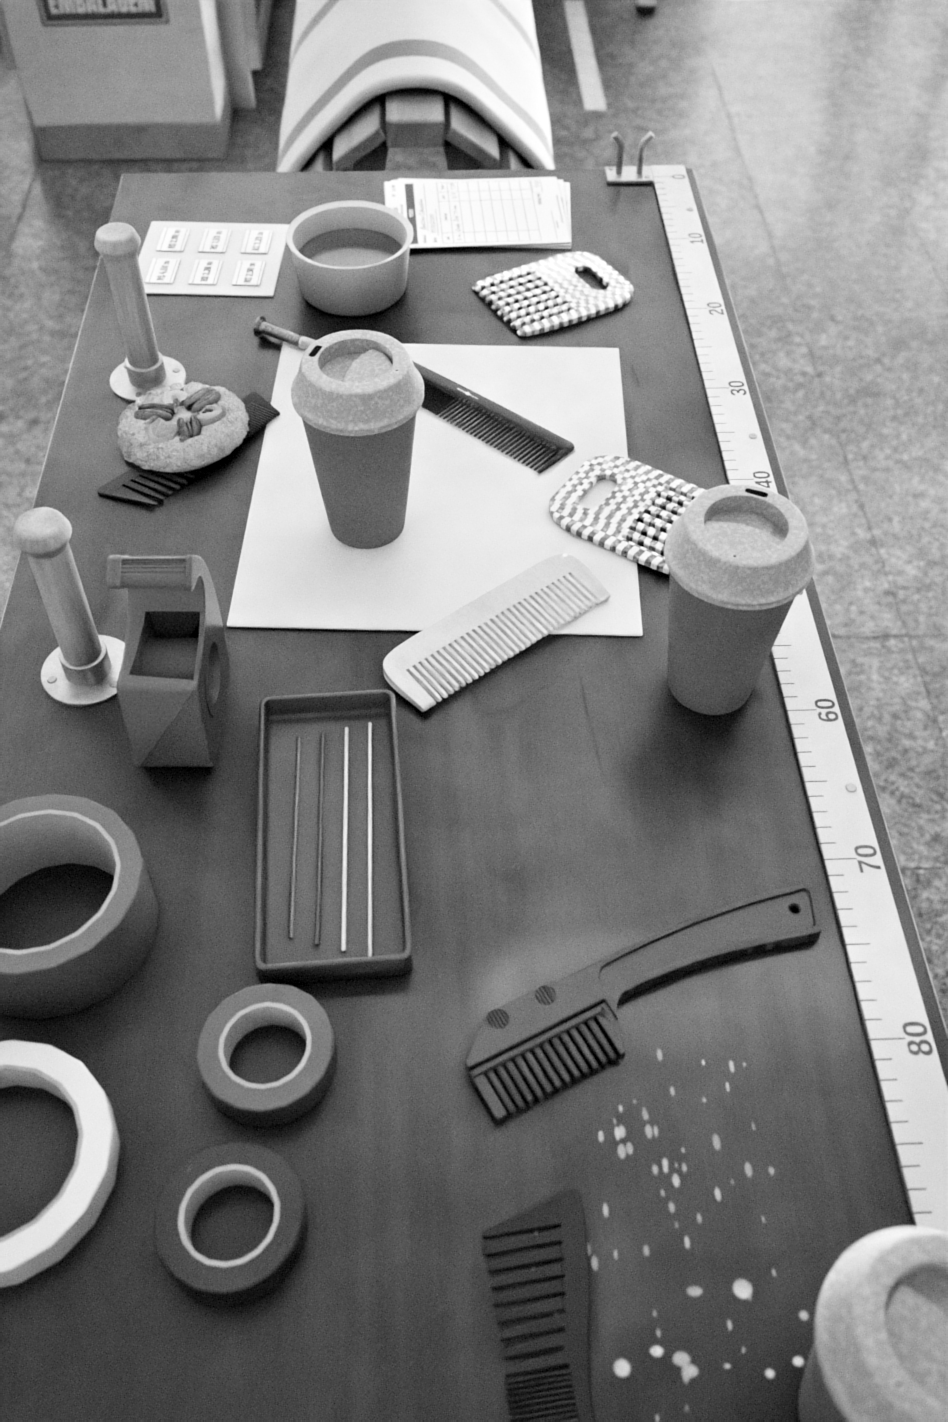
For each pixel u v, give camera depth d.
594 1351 0.516
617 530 0.814
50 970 0.574
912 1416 0.391
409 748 0.711
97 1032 0.601
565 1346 0.514
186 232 1.043
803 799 0.691
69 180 2.790
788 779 0.699
